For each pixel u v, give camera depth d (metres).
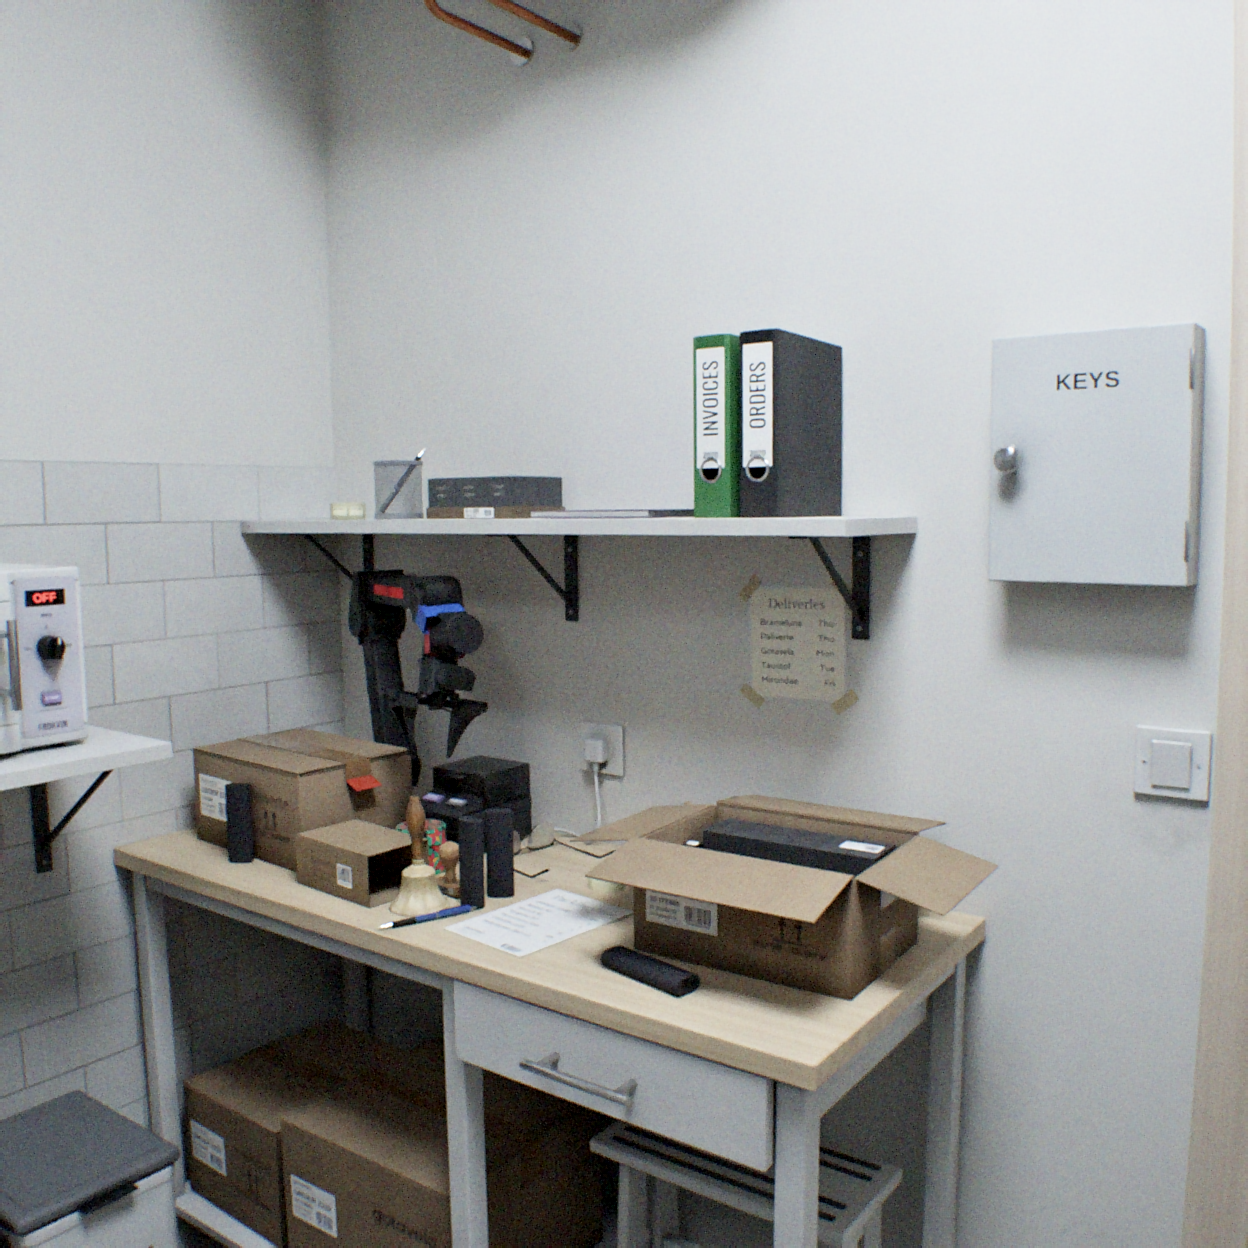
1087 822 1.433
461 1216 1.473
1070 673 1.431
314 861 1.652
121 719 1.874
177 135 1.904
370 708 2.004
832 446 1.549
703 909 1.360
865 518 1.398
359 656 2.216
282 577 2.122
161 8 1.863
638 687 1.829
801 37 1.568
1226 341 1.293
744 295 1.657
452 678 1.701
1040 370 1.350
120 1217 1.540
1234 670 1.309
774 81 1.598
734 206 1.654
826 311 1.584
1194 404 1.265
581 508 1.866
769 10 1.592
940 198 1.475
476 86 1.921
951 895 1.251
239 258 2.018
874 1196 1.478
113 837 1.871
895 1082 1.621
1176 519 1.276
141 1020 1.925
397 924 1.501
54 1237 1.462
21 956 1.751
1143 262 1.338
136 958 1.913
